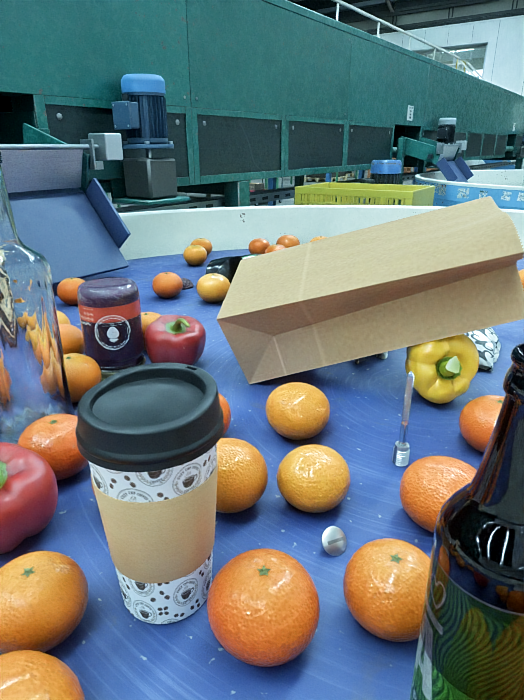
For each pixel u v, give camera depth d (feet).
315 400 1.675
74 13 4.393
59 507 1.423
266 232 5.043
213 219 4.893
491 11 63.081
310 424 1.650
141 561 0.986
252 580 0.957
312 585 0.995
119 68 4.873
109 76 4.803
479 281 1.810
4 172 3.381
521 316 1.760
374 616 0.975
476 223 1.798
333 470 1.336
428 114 11.891
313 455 1.367
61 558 1.051
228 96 6.199
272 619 0.911
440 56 68.755
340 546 1.253
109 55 4.756
